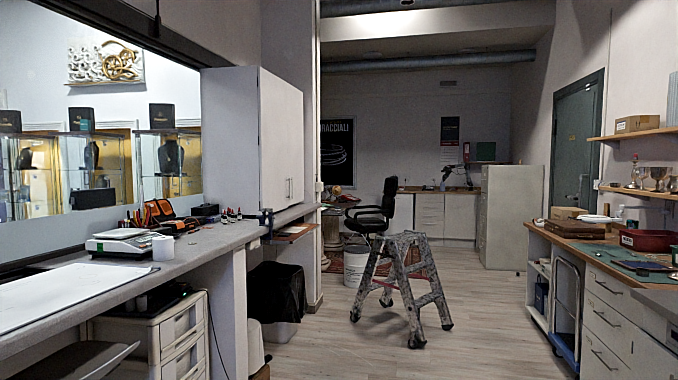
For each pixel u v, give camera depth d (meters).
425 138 6.177
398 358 2.482
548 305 2.749
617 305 1.689
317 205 3.090
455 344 2.671
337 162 6.531
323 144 6.560
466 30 4.250
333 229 5.526
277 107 2.465
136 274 1.133
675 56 2.177
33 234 1.299
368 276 2.941
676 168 2.155
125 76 3.445
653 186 2.358
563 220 2.658
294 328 2.802
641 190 2.132
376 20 4.461
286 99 2.624
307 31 3.043
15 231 1.240
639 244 2.023
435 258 5.067
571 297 2.527
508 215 4.421
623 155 2.700
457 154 6.080
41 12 3.686
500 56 4.758
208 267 1.761
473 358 2.480
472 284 3.984
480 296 3.627
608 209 2.603
